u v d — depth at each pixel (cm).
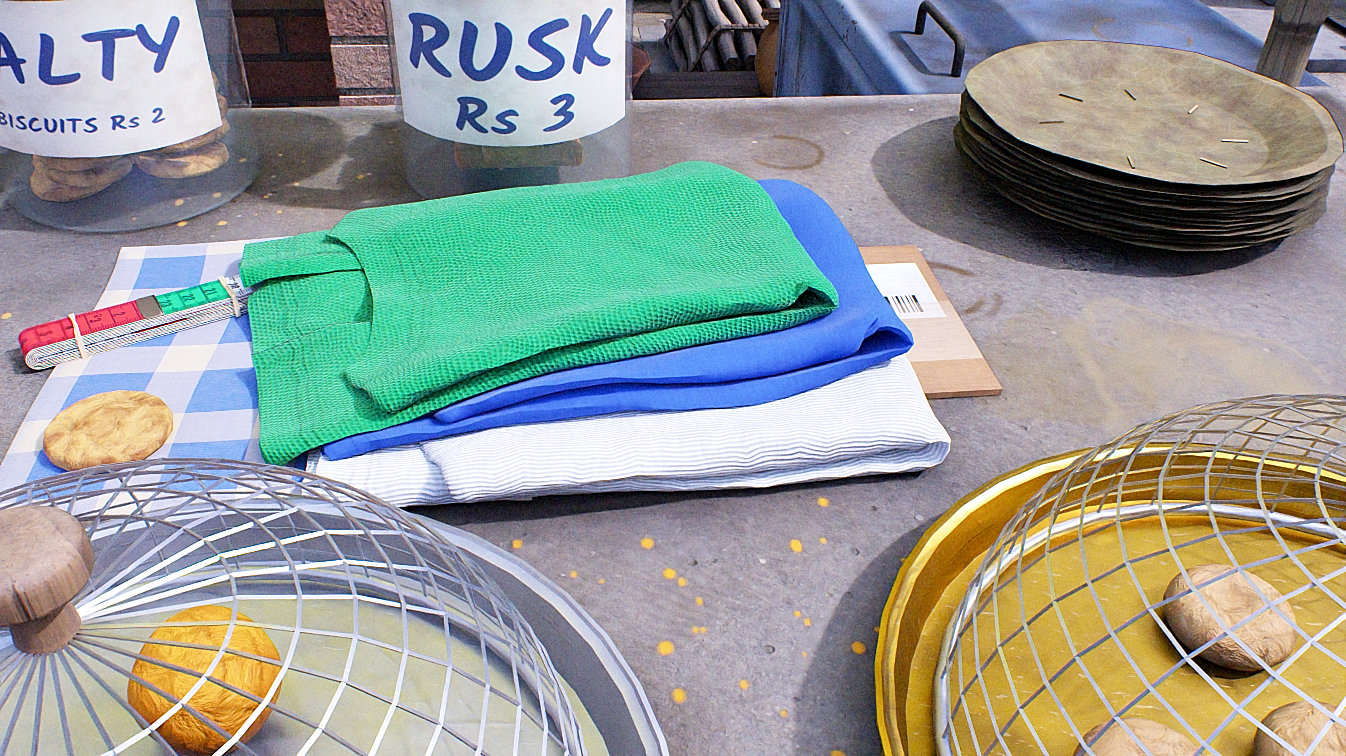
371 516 39.0
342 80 181.7
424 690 35.3
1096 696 36.0
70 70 52.7
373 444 43.0
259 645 32.9
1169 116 65.5
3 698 22.1
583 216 53.9
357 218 55.9
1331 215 64.3
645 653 37.2
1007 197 60.5
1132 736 26.7
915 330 52.6
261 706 22.6
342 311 50.7
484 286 50.6
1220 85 67.5
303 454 44.4
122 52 53.1
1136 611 39.0
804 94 147.0
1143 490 41.8
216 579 24.9
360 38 178.3
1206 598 37.5
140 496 42.2
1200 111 66.2
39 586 21.4
